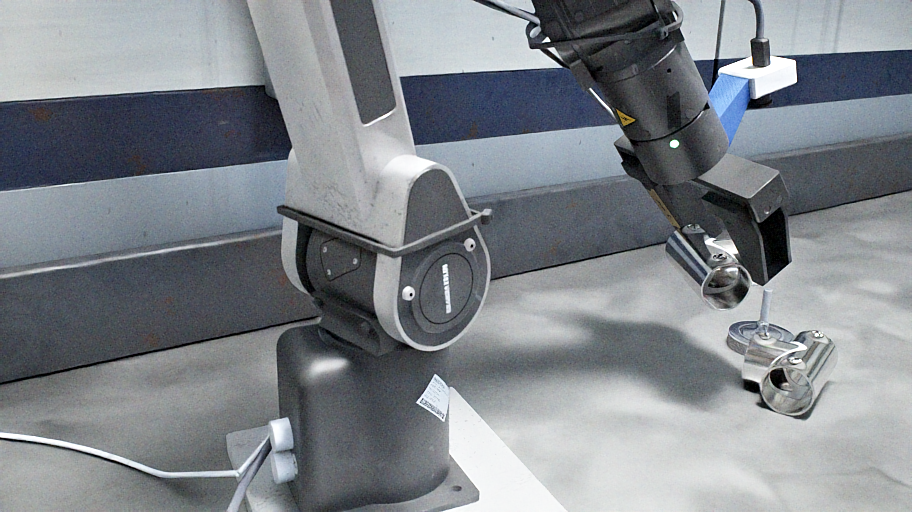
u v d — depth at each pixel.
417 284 0.363
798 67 0.955
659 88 0.482
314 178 0.378
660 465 0.485
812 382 0.527
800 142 0.999
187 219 0.623
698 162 0.511
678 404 0.553
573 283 0.763
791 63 0.525
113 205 0.591
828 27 0.963
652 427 0.525
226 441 0.484
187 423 0.519
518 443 0.505
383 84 0.347
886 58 1.044
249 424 0.520
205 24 0.588
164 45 0.577
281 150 0.647
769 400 0.549
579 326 0.671
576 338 0.649
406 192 0.346
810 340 0.570
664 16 0.467
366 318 0.375
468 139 0.738
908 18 1.045
